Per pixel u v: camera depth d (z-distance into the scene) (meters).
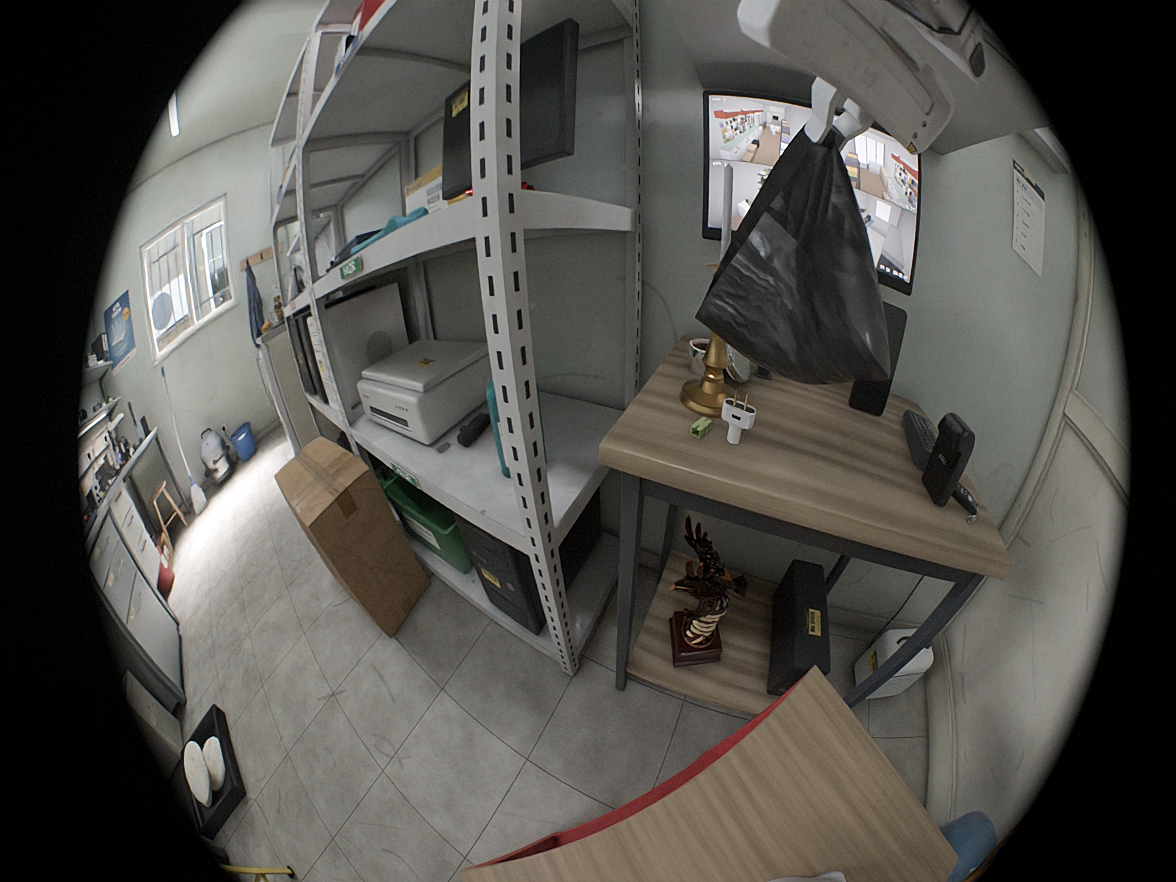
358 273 0.406
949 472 0.198
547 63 0.298
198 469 1.063
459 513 0.582
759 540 0.822
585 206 0.381
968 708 0.240
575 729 0.654
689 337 0.639
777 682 0.522
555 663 0.806
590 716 0.684
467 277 0.869
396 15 0.148
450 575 0.917
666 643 0.704
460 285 0.897
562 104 0.327
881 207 0.282
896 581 0.629
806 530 0.288
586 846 0.153
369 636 0.778
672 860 0.137
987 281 0.224
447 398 0.718
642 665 0.662
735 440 0.323
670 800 0.187
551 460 0.654
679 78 0.388
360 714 0.560
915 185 0.221
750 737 0.224
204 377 1.054
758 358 0.238
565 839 0.349
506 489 0.583
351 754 0.449
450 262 0.870
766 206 0.192
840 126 0.115
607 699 0.722
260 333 1.622
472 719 0.646
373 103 0.386
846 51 0.053
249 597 0.691
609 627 0.901
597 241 0.653
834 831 0.111
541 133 0.366
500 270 0.278
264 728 0.332
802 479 0.275
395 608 0.818
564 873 0.130
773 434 0.340
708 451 0.316
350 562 0.648
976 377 0.322
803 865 0.095
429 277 0.944
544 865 0.135
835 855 0.088
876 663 0.535
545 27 0.327
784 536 0.305
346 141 0.468
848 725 0.198
